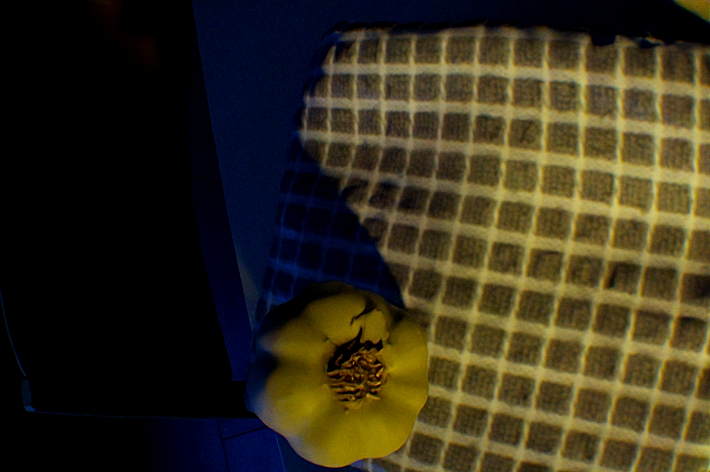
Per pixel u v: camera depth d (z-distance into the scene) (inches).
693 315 5.82
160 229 22.31
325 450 6.28
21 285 17.56
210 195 58.31
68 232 19.68
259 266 12.61
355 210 8.12
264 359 6.48
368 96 8.18
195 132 61.11
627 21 8.95
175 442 56.48
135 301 20.11
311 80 8.90
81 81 21.81
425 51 7.55
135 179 22.40
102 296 19.37
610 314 6.28
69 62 21.55
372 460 7.42
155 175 23.08
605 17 9.18
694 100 5.59
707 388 5.57
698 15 8.22
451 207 7.35
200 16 15.16
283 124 12.83
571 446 6.28
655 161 6.09
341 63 8.36
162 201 22.88
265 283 9.04
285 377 6.27
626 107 6.14
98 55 22.47
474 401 6.94
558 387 6.47
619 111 6.21
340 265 8.09
